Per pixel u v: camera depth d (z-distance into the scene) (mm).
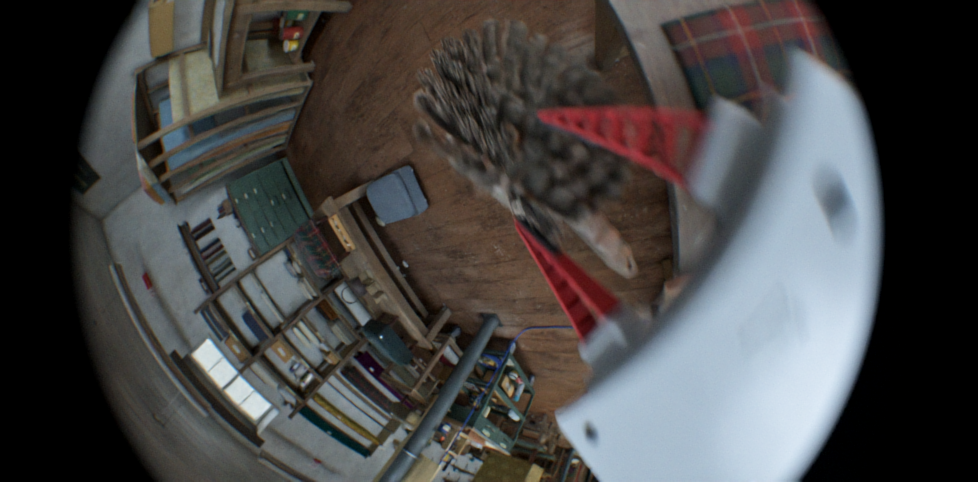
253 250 2088
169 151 652
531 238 113
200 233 1463
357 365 2993
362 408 2803
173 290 1136
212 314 1372
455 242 1605
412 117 1255
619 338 68
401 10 910
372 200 1487
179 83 521
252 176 1959
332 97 1468
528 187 118
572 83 101
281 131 1877
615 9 122
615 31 260
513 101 102
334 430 2186
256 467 1007
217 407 1143
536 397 2358
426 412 1298
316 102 1585
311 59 1365
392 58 1099
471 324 2067
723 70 95
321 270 1381
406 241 1877
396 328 1922
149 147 508
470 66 107
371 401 2964
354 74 1269
